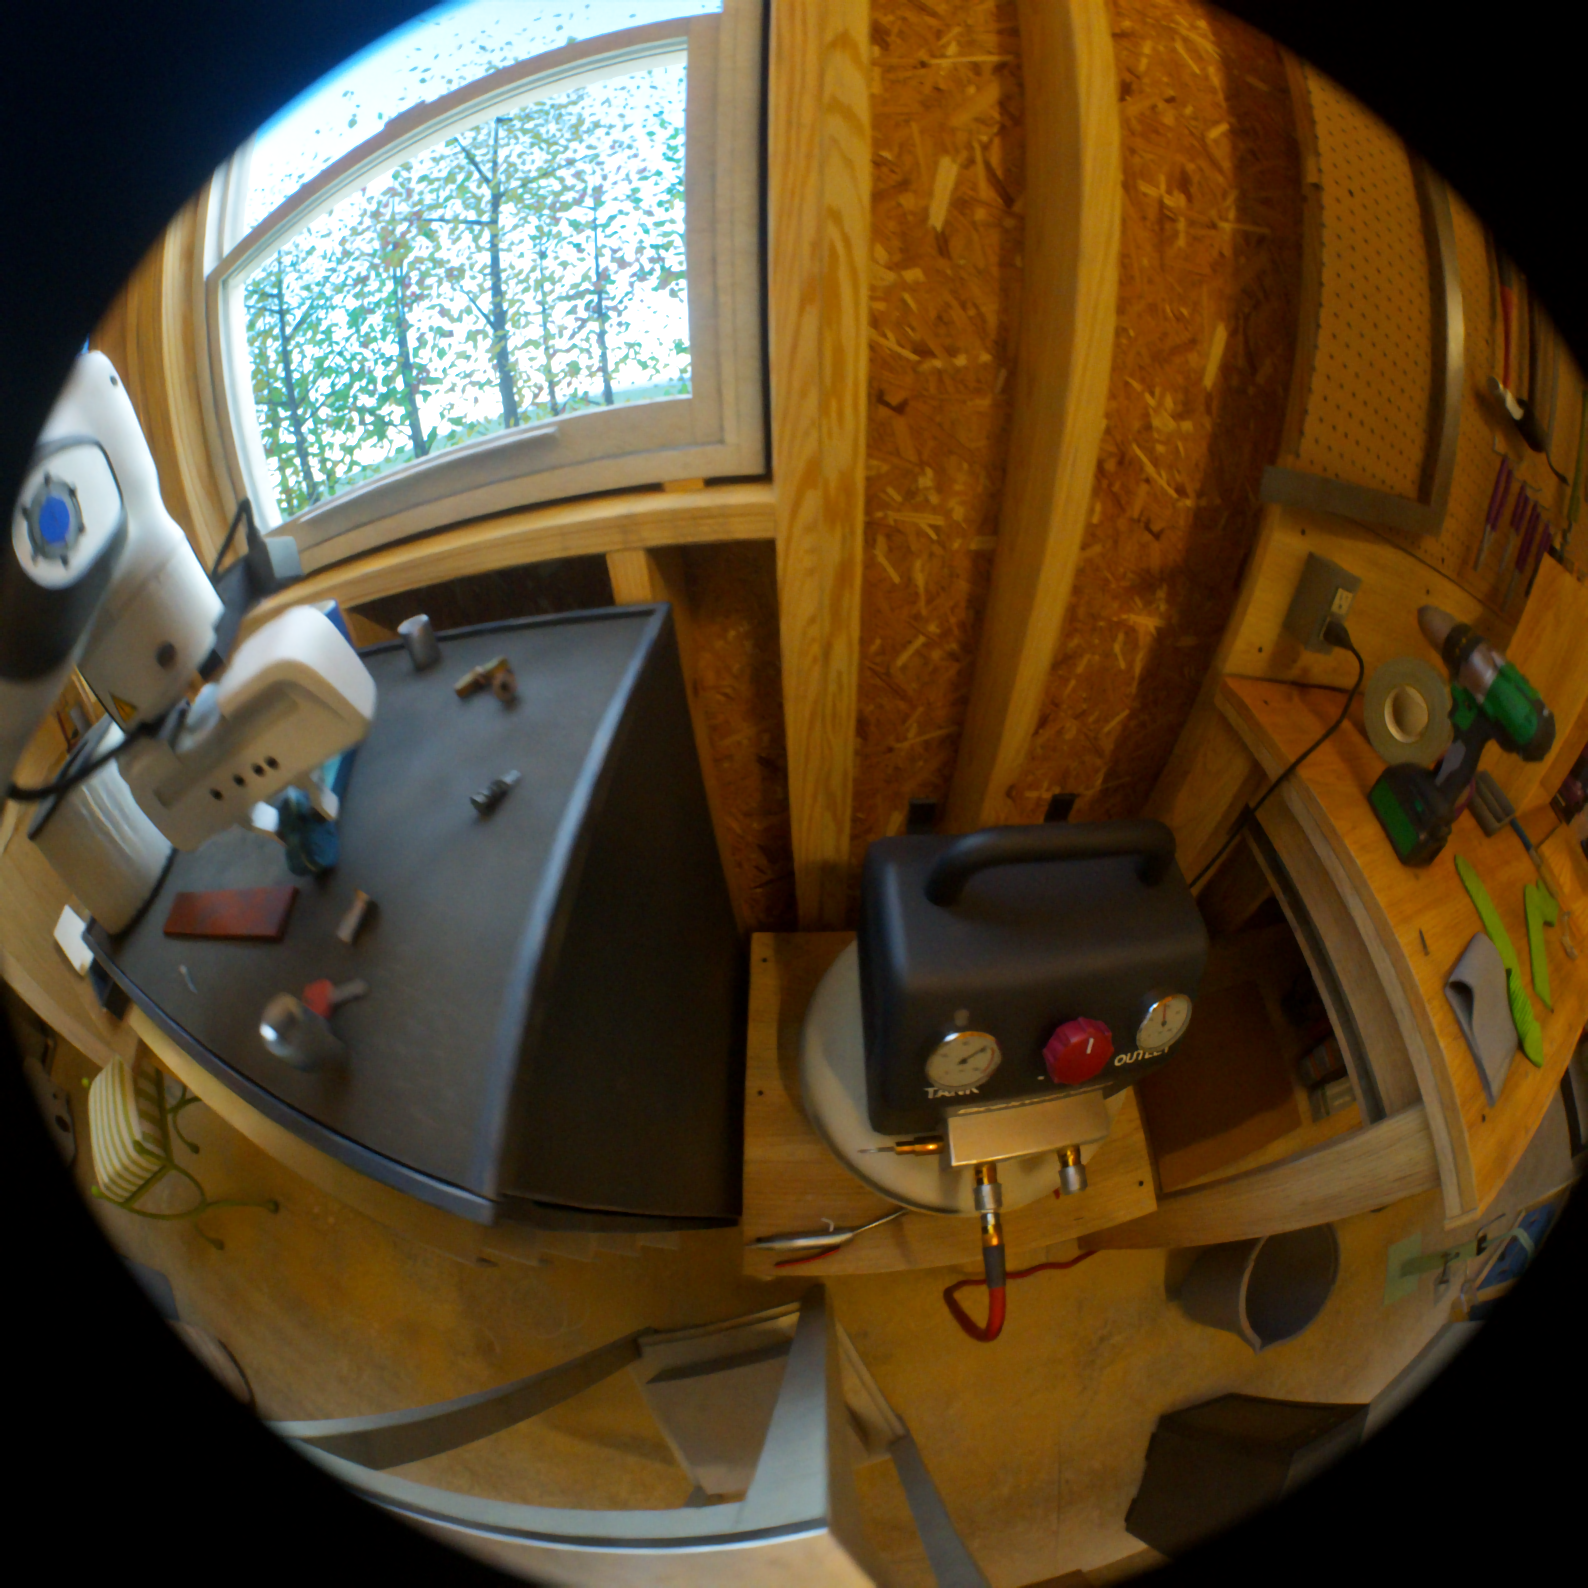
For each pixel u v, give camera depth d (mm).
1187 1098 749
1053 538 438
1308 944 435
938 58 156
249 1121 152
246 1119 151
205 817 155
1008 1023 329
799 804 670
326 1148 115
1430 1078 167
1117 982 327
